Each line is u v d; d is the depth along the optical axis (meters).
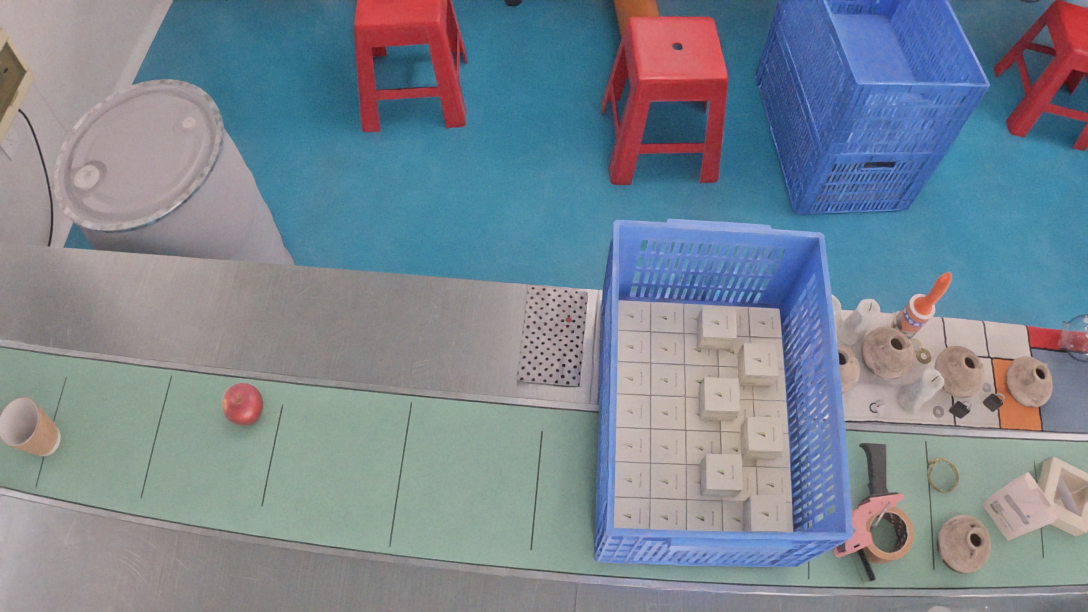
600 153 2.738
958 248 2.595
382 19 2.398
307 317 1.597
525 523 1.421
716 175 2.663
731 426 1.437
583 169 2.707
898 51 2.547
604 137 2.770
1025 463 1.469
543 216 2.621
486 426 1.502
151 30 3.015
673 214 2.632
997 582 1.364
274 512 1.419
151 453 1.461
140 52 2.958
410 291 1.626
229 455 1.465
